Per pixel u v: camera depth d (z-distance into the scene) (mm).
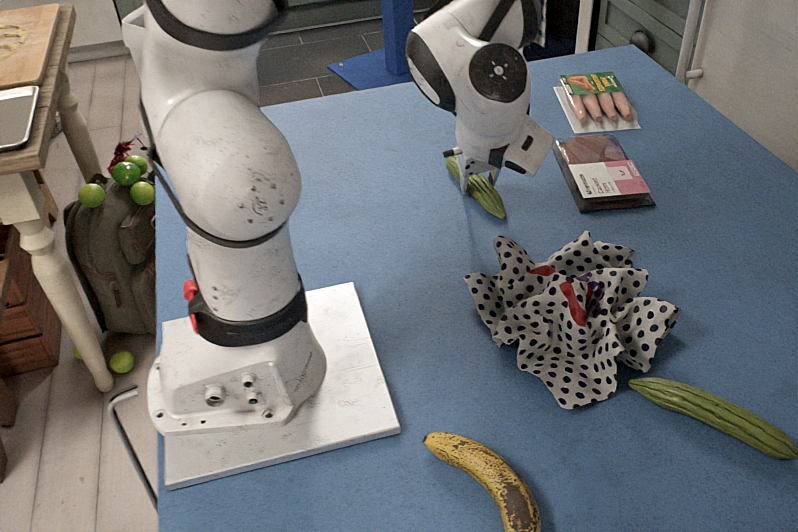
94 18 3431
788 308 995
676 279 1051
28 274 1955
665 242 1116
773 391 888
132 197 1912
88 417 1888
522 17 907
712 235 1123
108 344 2088
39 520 1665
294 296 835
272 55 3551
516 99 851
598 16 2150
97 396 1941
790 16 1334
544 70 1584
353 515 791
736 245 1102
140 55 2475
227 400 869
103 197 1873
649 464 820
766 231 1123
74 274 2340
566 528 766
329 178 1303
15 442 1838
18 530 1648
